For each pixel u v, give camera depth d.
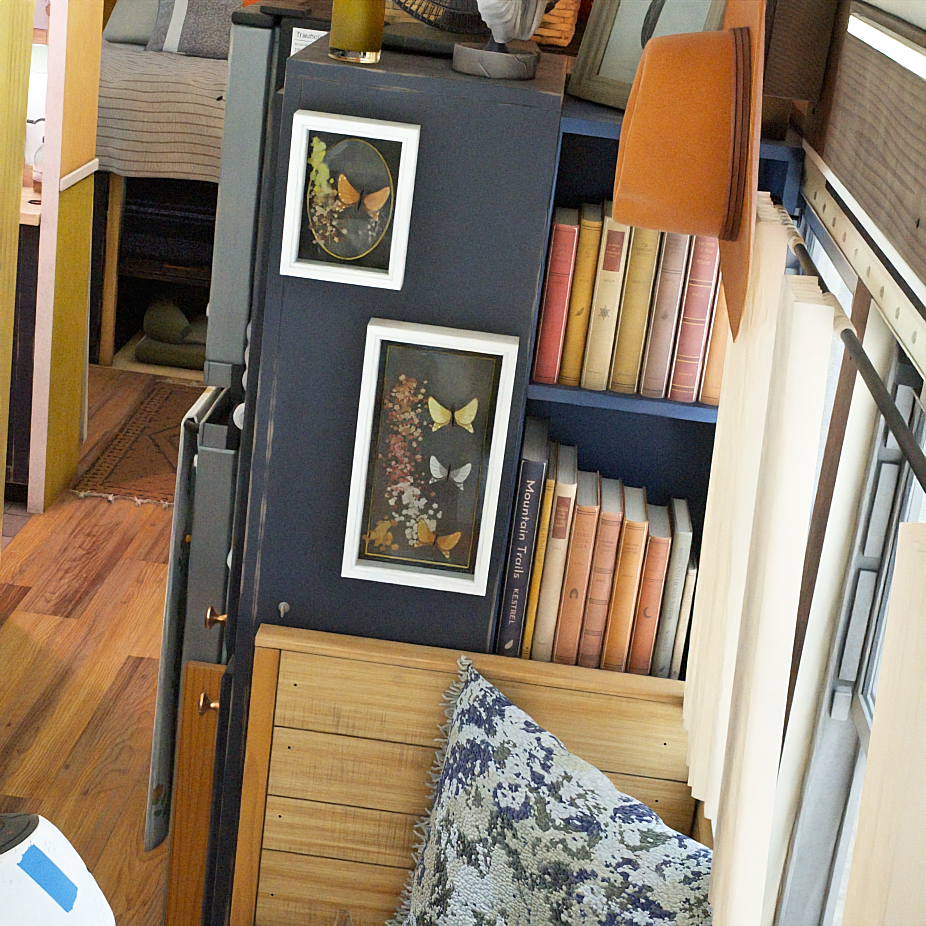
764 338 1.761
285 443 2.094
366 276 1.991
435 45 2.132
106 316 6.103
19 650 4.027
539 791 1.952
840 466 1.523
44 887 1.007
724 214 1.713
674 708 2.118
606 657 2.164
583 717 2.129
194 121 5.829
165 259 5.984
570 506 2.109
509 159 1.976
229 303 2.542
